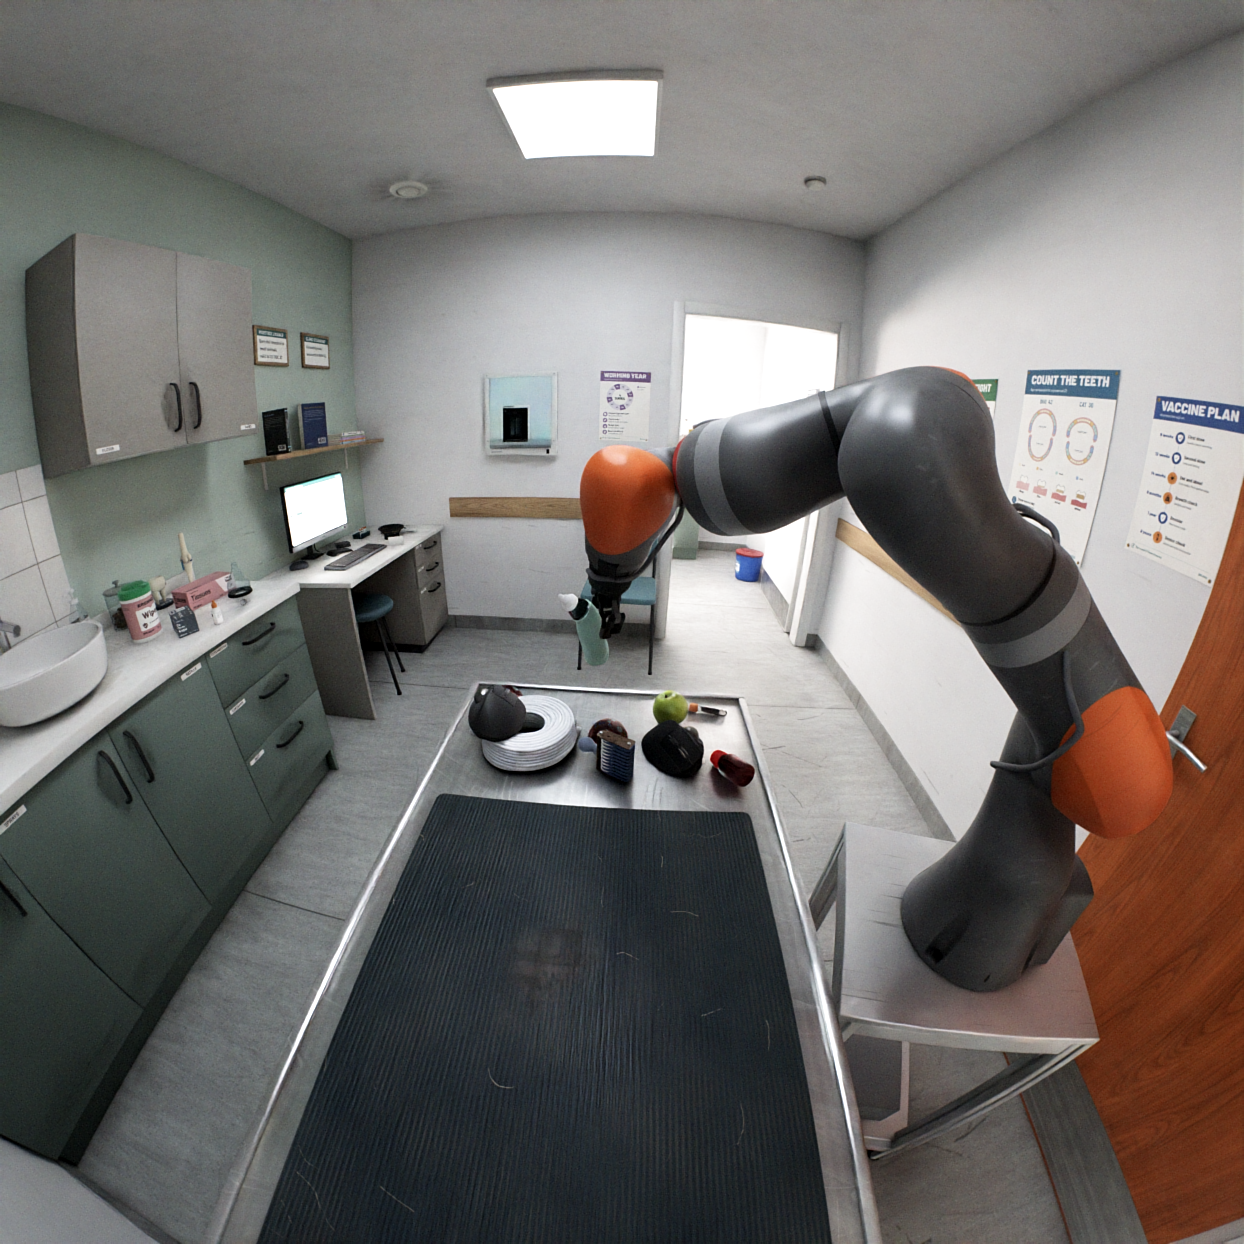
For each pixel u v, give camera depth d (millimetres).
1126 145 431
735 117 1162
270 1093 305
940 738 1734
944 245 1407
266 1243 175
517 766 790
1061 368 979
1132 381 727
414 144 1324
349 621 2105
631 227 2194
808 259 2180
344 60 735
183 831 1064
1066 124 576
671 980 475
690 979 476
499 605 3314
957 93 698
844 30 606
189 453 1514
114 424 918
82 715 775
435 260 2317
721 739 902
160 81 509
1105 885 709
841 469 354
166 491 1430
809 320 2338
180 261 955
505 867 618
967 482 282
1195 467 588
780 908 564
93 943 685
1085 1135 470
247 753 1379
